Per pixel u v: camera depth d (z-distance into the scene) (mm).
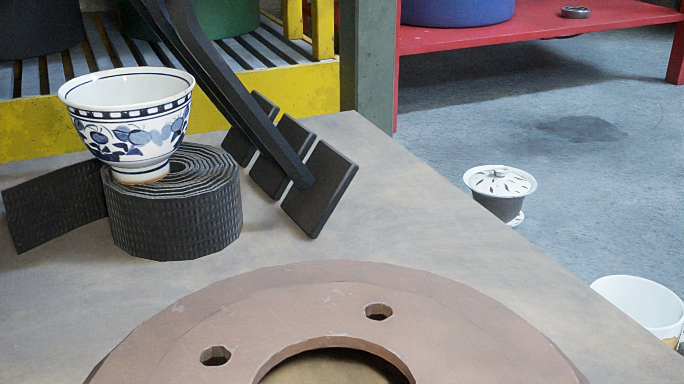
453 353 277
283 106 1106
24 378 358
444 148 1154
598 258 832
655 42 1817
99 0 1518
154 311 411
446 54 1718
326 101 1134
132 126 419
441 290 320
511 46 1788
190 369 269
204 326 294
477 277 442
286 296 314
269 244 482
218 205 460
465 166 1085
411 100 1388
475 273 447
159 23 462
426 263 458
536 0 1559
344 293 316
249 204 539
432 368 269
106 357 283
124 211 453
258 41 1238
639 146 1157
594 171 1065
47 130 971
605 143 1170
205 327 294
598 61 1649
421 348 280
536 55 1703
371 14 707
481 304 311
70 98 446
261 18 1421
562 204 963
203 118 1059
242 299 312
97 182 507
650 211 942
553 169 1073
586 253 842
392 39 730
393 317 299
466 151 1141
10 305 417
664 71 1567
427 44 1191
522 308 411
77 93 457
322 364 366
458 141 1183
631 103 1362
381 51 730
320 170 502
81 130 429
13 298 424
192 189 452
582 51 1736
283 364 367
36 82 1013
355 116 724
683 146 1155
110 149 429
